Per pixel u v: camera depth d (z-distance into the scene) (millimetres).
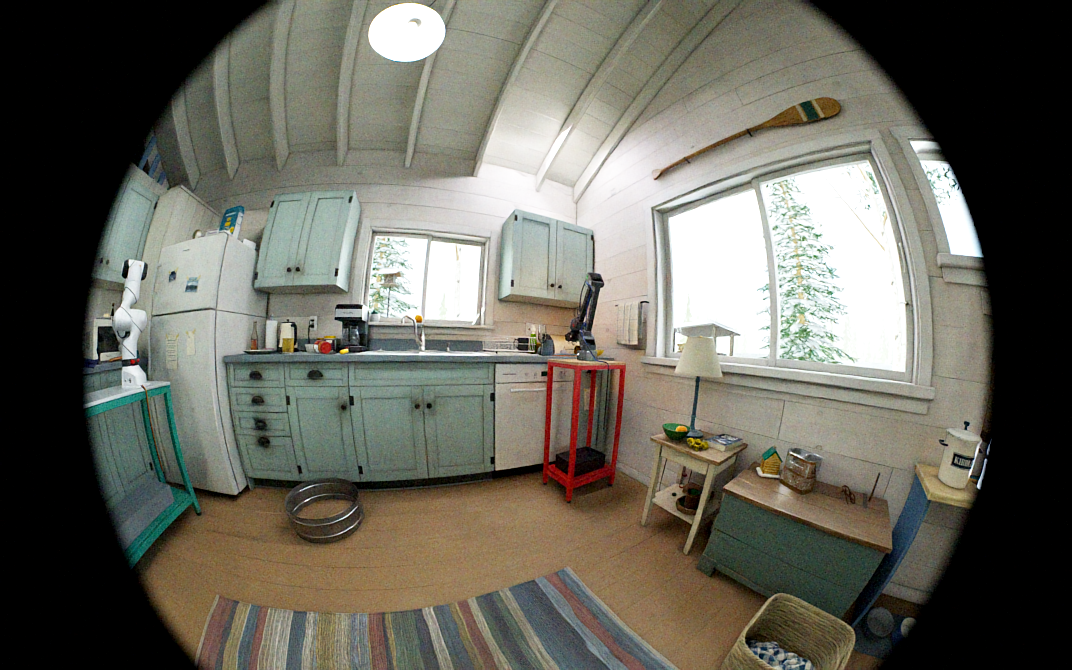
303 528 784
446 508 1370
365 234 1659
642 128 1525
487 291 2169
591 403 1901
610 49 1008
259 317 1238
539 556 1038
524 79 1279
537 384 1794
